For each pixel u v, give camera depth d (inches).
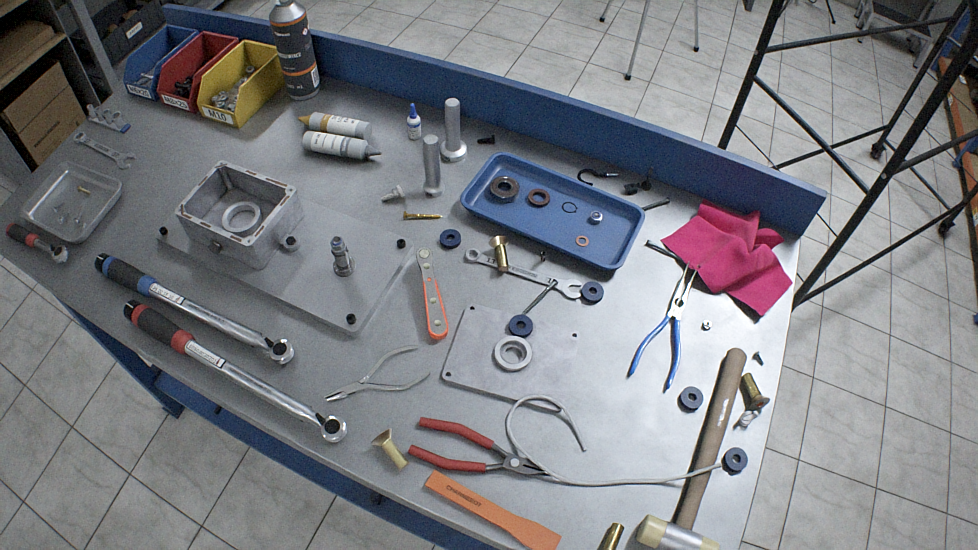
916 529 56.95
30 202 35.54
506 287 33.21
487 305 32.53
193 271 33.32
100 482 58.59
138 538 55.45
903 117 101.47
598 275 33.82
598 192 36.18
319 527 58.10
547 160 38.92
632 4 116.85
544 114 37.96
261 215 34.35
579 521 26.04
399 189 36.23
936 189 89.96
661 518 26.09
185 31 43.78
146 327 29.80
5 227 35.15
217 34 42.83
